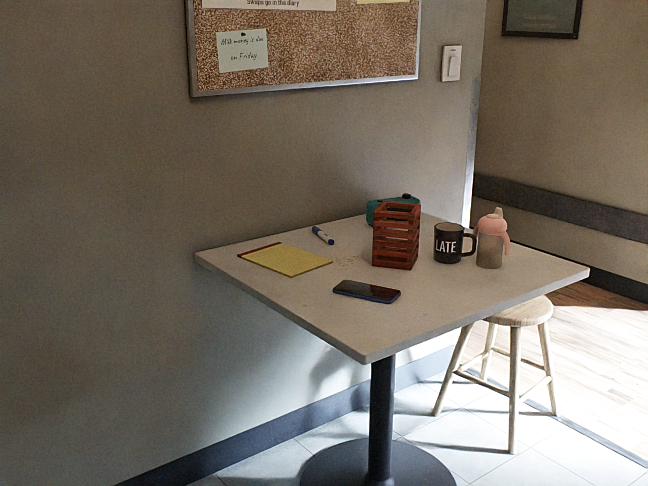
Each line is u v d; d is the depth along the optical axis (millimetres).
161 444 1976
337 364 2340
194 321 1931
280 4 1800
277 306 1552
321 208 2107
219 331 1994
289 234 2010
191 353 1954
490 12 3740
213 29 1704
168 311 1870
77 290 1692
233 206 1907
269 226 2003
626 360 2810
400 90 2177
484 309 1528
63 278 1662
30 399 1694
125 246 1740
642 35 3105
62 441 1779
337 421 2385
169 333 1891
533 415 2428
